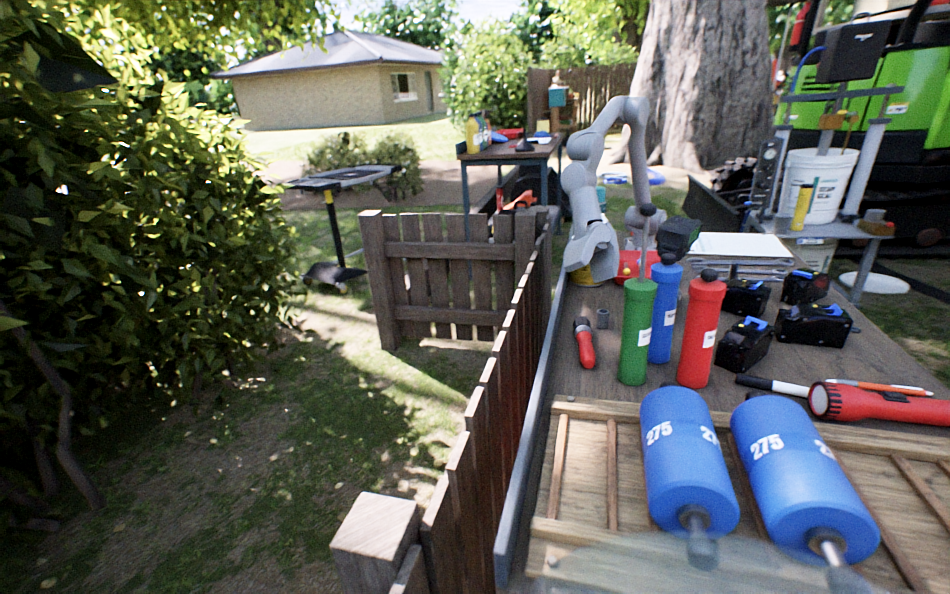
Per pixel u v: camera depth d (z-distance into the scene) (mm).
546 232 1810
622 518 560
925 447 610
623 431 697
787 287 1040
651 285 739
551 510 568
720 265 1286
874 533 455
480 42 9793
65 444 1446
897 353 851
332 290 3231
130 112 1576
